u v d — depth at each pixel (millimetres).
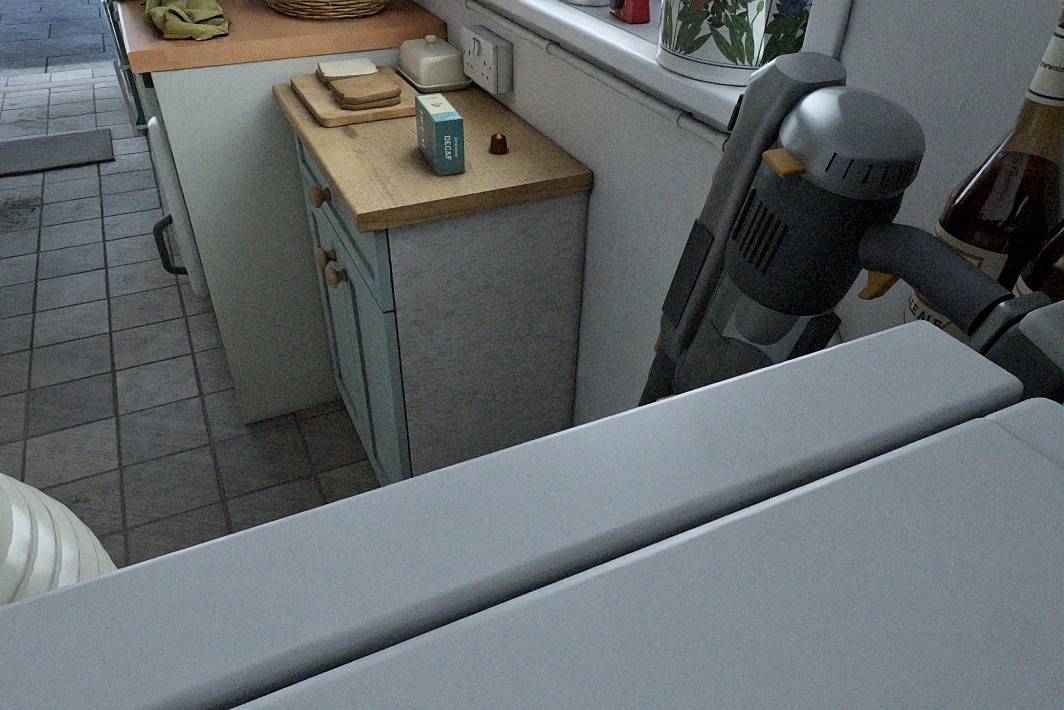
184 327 2279
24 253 2616
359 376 1555
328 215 1418
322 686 113
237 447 1871
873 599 128
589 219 1247
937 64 631
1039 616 126
